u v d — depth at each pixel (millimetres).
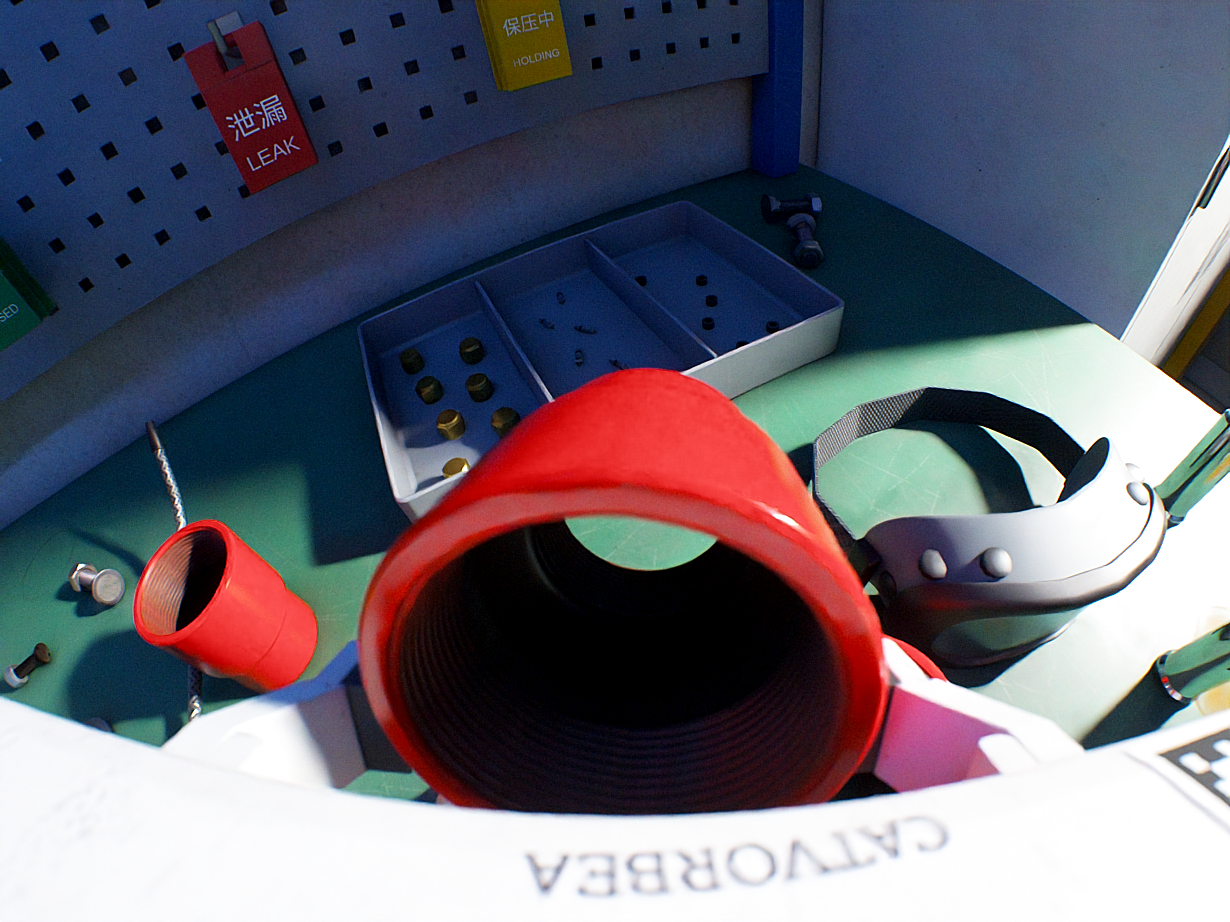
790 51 433
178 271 337
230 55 230
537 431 70
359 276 458
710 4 381
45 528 372
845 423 285
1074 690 188
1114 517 165
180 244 326
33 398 347
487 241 498
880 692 55
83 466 413
